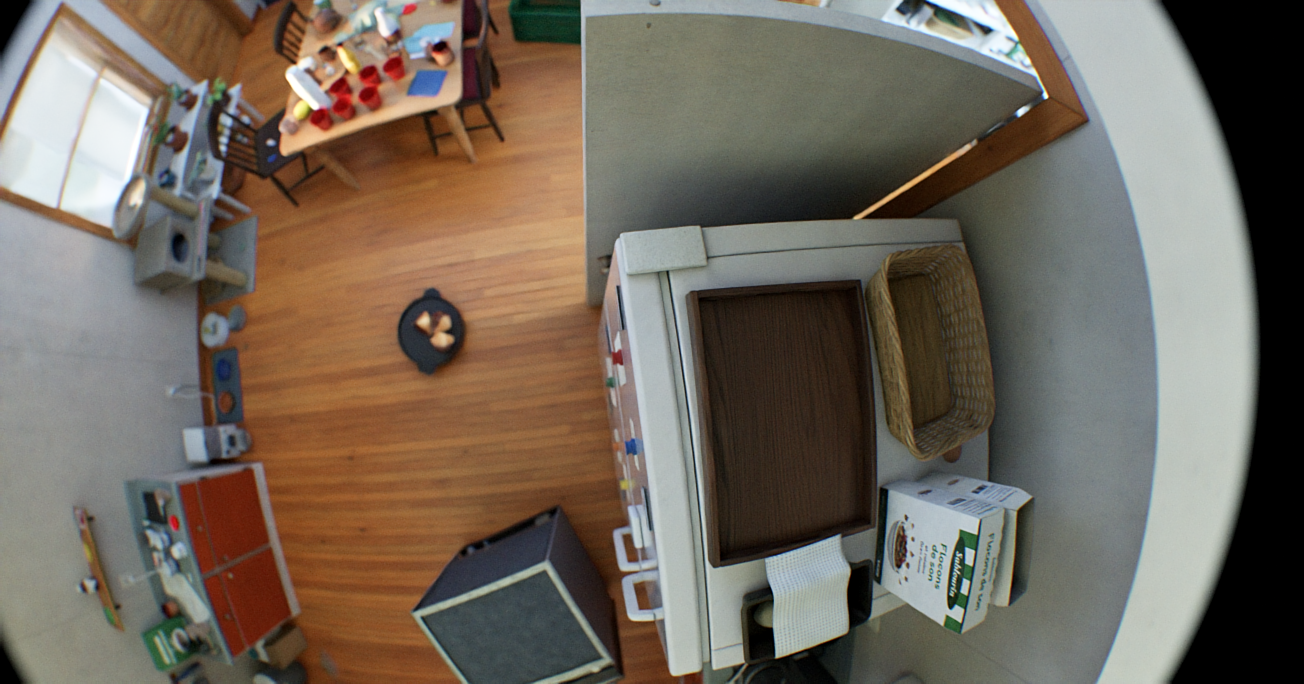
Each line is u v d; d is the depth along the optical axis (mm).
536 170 2491
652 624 2343
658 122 678
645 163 831
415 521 2360
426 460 2384
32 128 621
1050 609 489
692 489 741
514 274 2453
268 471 2355
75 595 793
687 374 741
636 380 746
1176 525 86
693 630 715
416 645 2306
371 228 2458
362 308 2429
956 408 726
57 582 701
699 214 1166
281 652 1977
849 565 652
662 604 732
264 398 2384
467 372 2417
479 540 2331
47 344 966
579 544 2251
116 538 1247
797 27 433
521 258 2458
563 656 1542
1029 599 566
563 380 2422
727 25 439
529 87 2527
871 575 653
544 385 2419
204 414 2285
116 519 1291
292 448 2369
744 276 752
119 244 1527
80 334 1224
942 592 502
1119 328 389
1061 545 507
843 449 729
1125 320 372
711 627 714
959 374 718
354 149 2489
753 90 589
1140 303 331
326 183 2473
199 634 1461
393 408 2398
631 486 1182
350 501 2358
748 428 729
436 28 1761
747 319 740
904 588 608
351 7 1779
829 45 463
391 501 2365
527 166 2492
